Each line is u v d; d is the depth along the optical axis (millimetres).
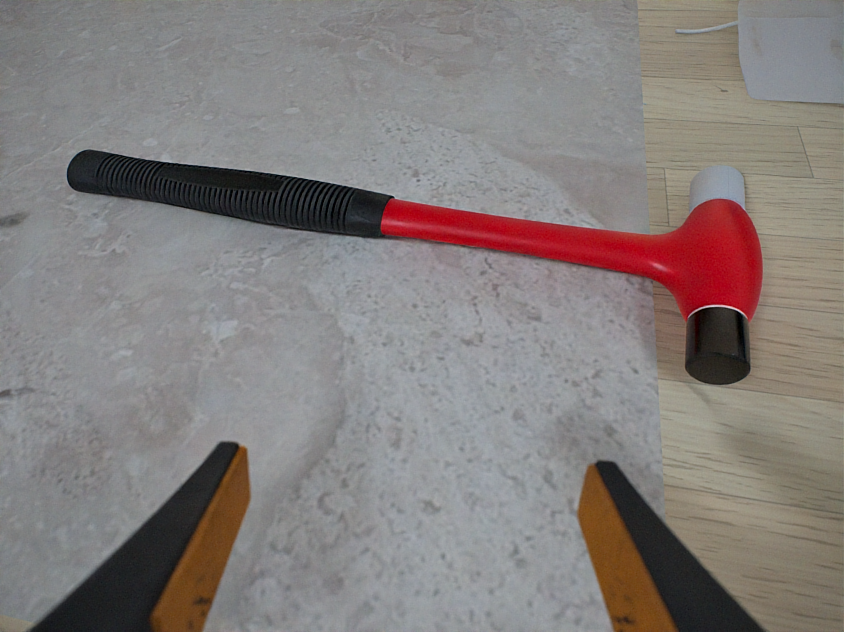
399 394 217
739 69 332
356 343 233
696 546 178
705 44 351
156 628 61
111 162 288
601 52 353
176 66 380
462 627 168
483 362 223
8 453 214
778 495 185
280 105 343
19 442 217
